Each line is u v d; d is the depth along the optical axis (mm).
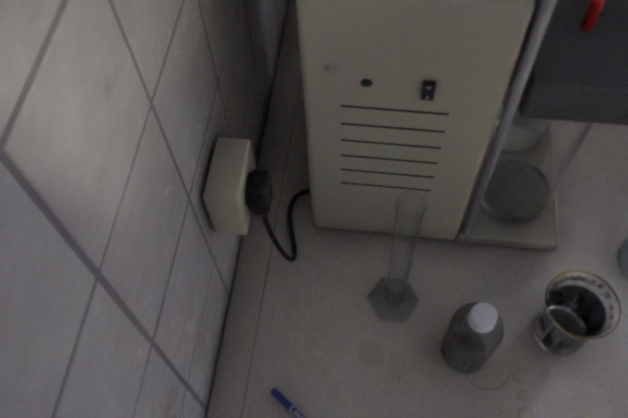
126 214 490
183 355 684
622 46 632
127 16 458
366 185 802
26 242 352
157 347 599
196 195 677
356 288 885
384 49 594
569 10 658
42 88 353
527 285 880
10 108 324
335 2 553
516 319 857
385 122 688
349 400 811
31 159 348
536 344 839
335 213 874
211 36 677
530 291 875
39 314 373
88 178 419
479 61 593
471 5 539
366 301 875
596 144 988
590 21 632
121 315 500
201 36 643
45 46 355
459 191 788
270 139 1011
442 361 832
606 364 824
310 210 947
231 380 828
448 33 568
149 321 565
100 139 432
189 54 609
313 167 782
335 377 826
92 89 413
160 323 596
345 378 825
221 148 713
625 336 841
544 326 801
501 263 897
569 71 619
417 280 888
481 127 676
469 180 765
